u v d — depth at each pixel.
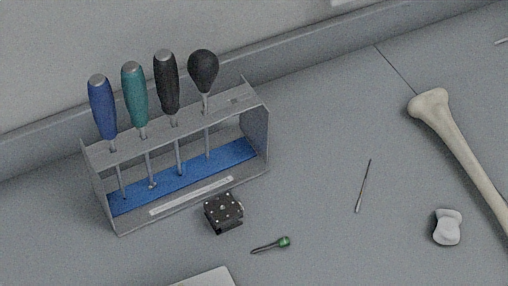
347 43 1.126
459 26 1.202
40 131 0.935
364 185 0.977
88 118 0.964
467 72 1.127
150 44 0.947
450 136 0.991
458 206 0.955
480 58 1.150
